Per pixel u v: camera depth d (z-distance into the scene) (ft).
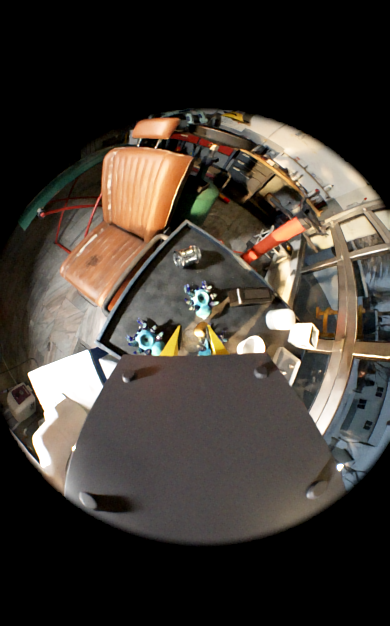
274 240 2.027
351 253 1.465
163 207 1.457
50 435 0.266
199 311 1.175
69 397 0.796
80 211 2.440
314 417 1.215
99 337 0.941
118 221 1.862
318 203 2.429
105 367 2.583
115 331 1.042
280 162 2.032
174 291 1.217
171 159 0.655
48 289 2.373
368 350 0.870
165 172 0.830
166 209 1.533
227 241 4.560
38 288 2.126
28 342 1.926
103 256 1.922
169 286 1.201
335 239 2.007
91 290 1.819
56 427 0.391
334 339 1.569
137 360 0.185
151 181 1.010
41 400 0.589
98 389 0.937
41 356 2.247
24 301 1.752
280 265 4.341
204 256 1.312
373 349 0.783
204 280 1.313
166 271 1.188
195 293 1.161
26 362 1.781
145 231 1.909
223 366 0.182
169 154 0.591
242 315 1.458
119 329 1.055
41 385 0.631
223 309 1.381
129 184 1.048
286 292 3.376
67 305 2.763
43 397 0.616
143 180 0.989
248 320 1.486
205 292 1.178
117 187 1.077
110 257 1.978
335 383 1.215
